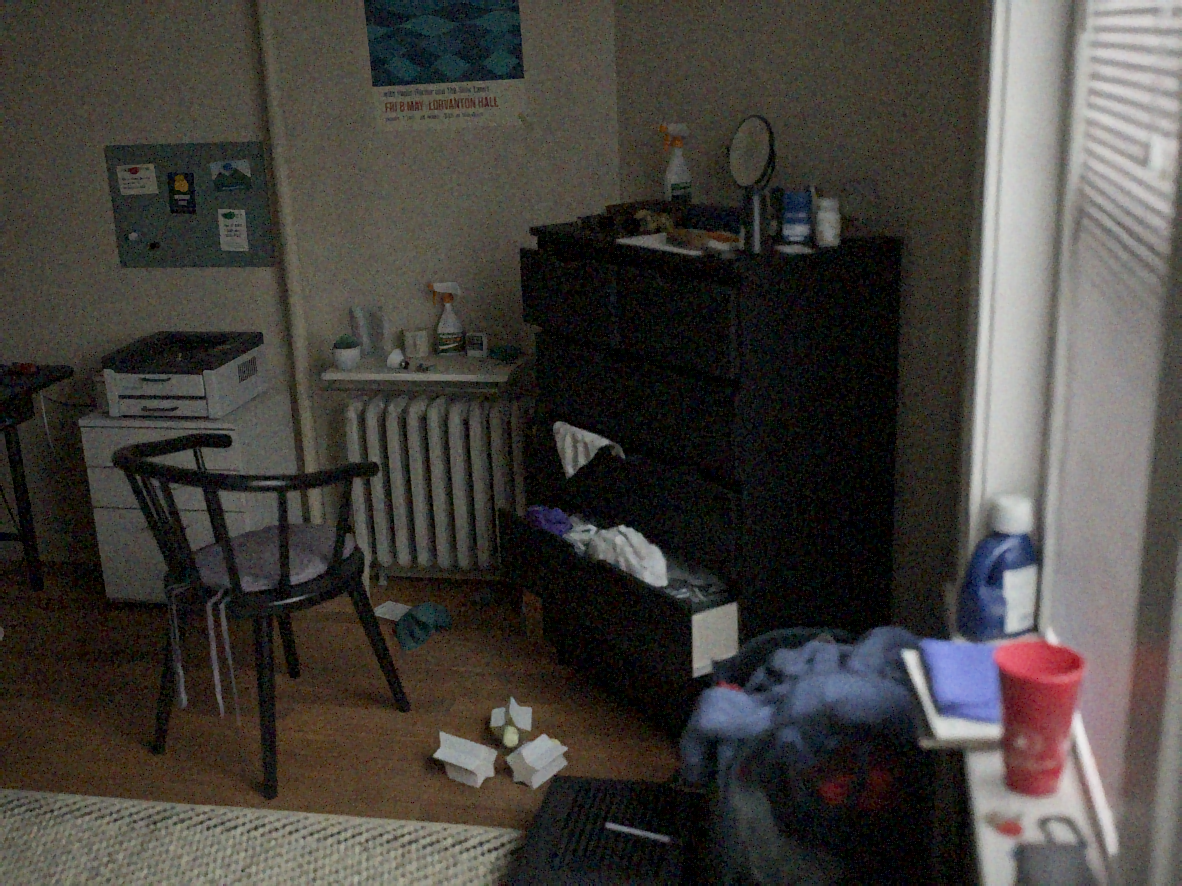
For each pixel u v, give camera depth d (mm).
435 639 3893
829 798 2286
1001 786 1756
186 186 4132
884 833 2310
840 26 3043
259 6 3845
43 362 4428
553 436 3422
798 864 2322
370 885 2771
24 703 3609
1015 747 1713
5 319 4408
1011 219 2063
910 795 2332
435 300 4021
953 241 2890
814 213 2999
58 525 4593
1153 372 1431
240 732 3411
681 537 3030
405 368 3913
